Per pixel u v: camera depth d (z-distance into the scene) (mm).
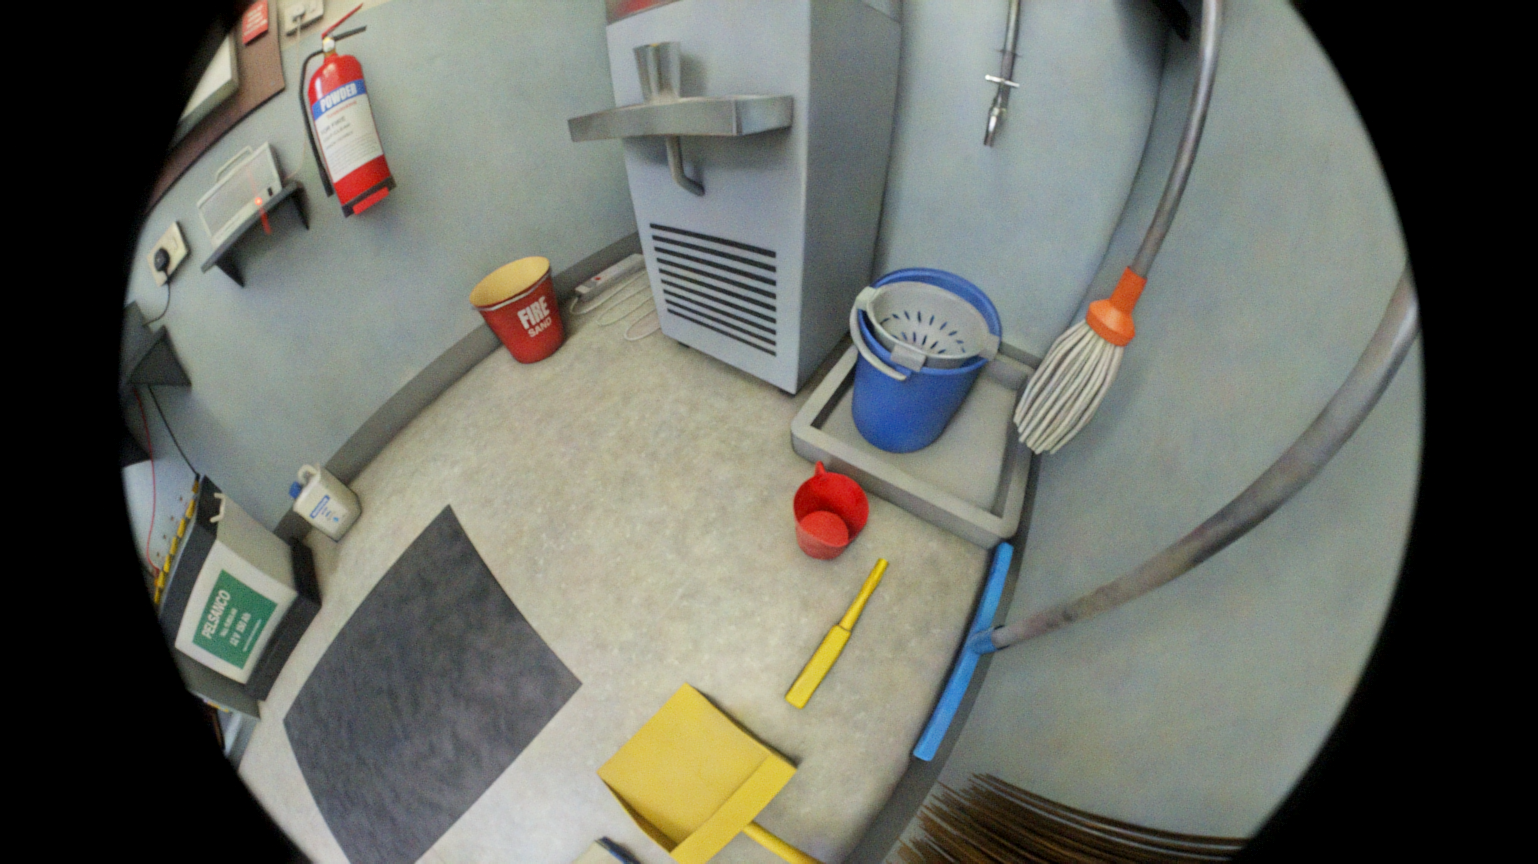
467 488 690
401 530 591
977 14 401
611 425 824
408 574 521
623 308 1155
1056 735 179
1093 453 406
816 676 438
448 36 417
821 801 337
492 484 702
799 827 307
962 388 607
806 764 382
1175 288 278
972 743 285
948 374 537
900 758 376
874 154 639
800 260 578
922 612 540
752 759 387
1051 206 585
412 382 801
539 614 524
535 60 666
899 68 570
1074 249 607
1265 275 115
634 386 909
